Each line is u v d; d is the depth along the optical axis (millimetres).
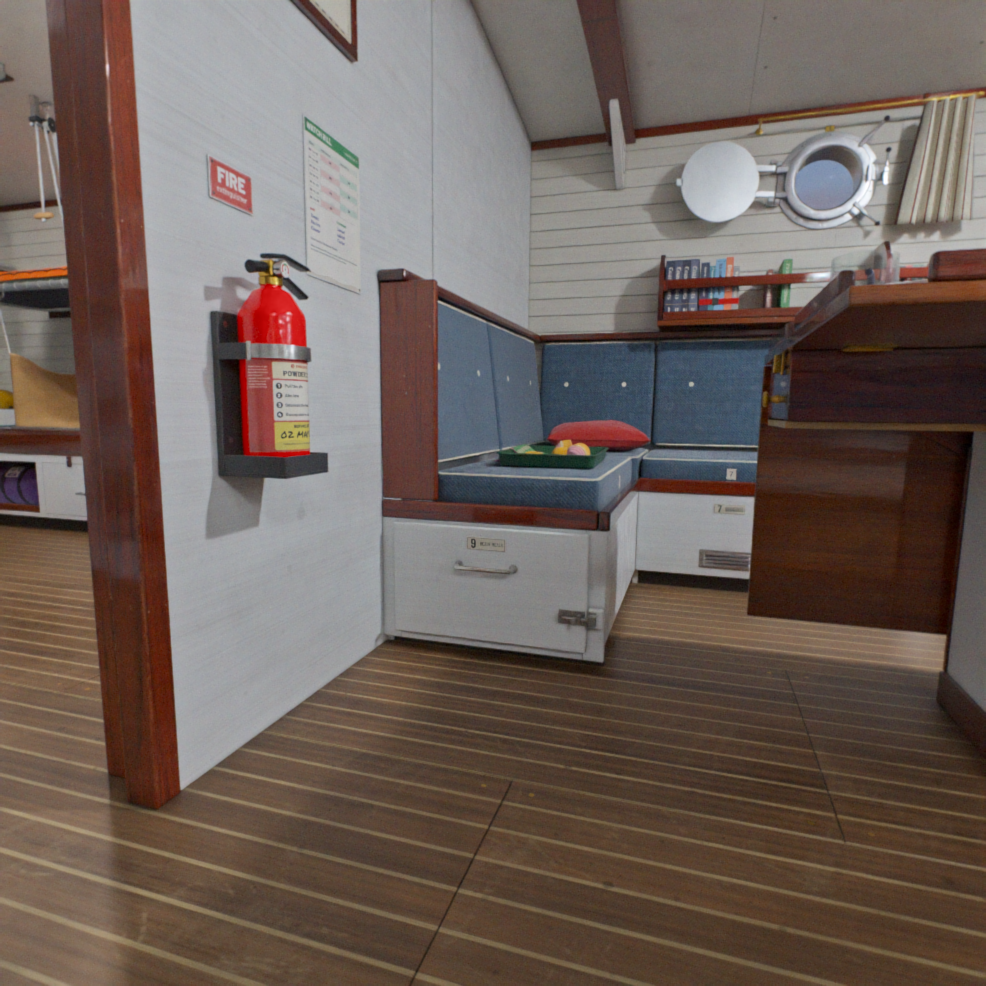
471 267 2166
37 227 3714
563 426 2410
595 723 1254
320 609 1381
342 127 1367
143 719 952
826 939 744
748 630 1799
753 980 689
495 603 1550
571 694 1381
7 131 2966
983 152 2322
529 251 2868
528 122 2663
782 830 938
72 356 3761
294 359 1042
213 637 1072
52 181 3433
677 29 2111
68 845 890
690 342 2650
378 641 1651
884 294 614
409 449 1585
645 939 742
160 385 940
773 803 1002
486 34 2181
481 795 1016
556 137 2754
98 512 990
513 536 1513
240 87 1066
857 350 1017
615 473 1773
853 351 1021
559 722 1256
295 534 1280
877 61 2202
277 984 679
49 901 789
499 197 2417
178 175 951
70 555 2620
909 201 2320
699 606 2017
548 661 1562
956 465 1322
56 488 3068
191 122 970
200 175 992
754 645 1683
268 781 1048
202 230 1002
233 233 1068
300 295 1126
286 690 1278
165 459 956
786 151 2511
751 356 2577
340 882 826
